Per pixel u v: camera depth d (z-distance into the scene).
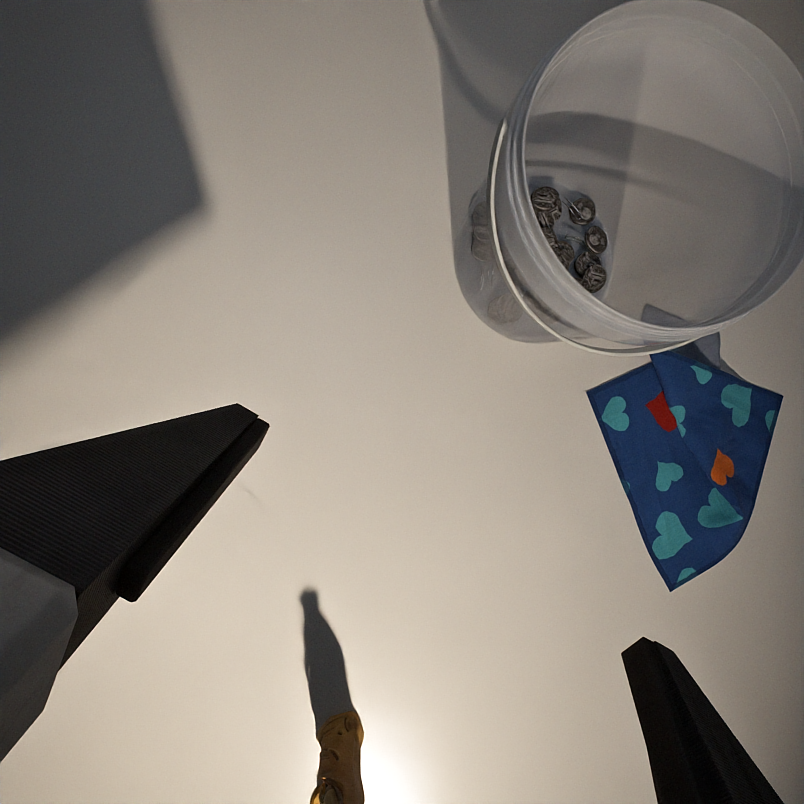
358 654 0.444
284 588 0.435
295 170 0.435
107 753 0.415
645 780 0.482
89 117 0.412
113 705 0.416
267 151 0.432
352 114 0.442
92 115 0.412
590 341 0.473
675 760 0.057
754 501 0.496
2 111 0.403
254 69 0.430
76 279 0.411
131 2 0.416
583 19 0.471
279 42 0.433
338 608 0.441
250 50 0.430
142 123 0.418
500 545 0.462
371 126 0.444
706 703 0.064
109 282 0.415
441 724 0.454
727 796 0.052
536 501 0.466
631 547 0.480
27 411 0.406
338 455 0.441
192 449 0.053
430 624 0.453
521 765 0.465
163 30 0.420
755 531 0.498
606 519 0.476
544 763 0.468
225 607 0.428
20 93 0.405
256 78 0.430
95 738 0.414
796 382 0.504
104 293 0.414
